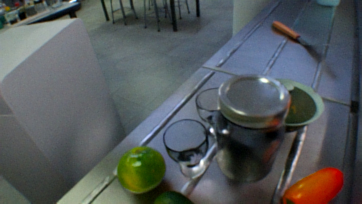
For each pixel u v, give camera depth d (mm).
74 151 854
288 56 522
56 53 761
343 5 789
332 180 228
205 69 515
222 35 2652
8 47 724
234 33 2078
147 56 2427
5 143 678
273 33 632
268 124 203
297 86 346
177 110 408
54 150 737
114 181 306
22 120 603
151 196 283
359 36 535
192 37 2701
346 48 526
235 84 240
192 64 2181
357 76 434
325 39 571
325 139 320
